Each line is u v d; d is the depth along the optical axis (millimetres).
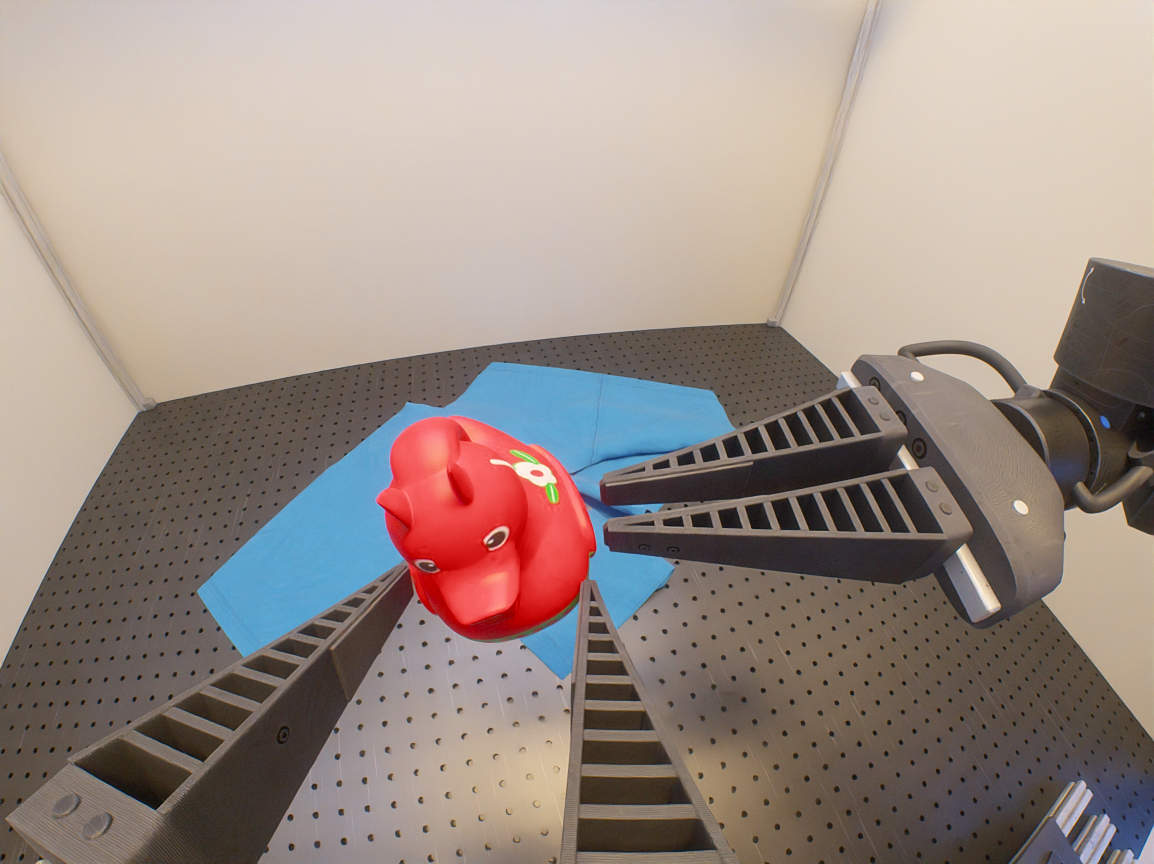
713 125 605
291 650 89
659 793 60
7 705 231
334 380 692
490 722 341
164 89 332
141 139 356
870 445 130
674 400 708
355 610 106
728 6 463
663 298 839
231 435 573
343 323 665
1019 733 306
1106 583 345
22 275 339
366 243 587
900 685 366
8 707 230
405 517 93
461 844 259
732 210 733
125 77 301
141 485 477
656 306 848
